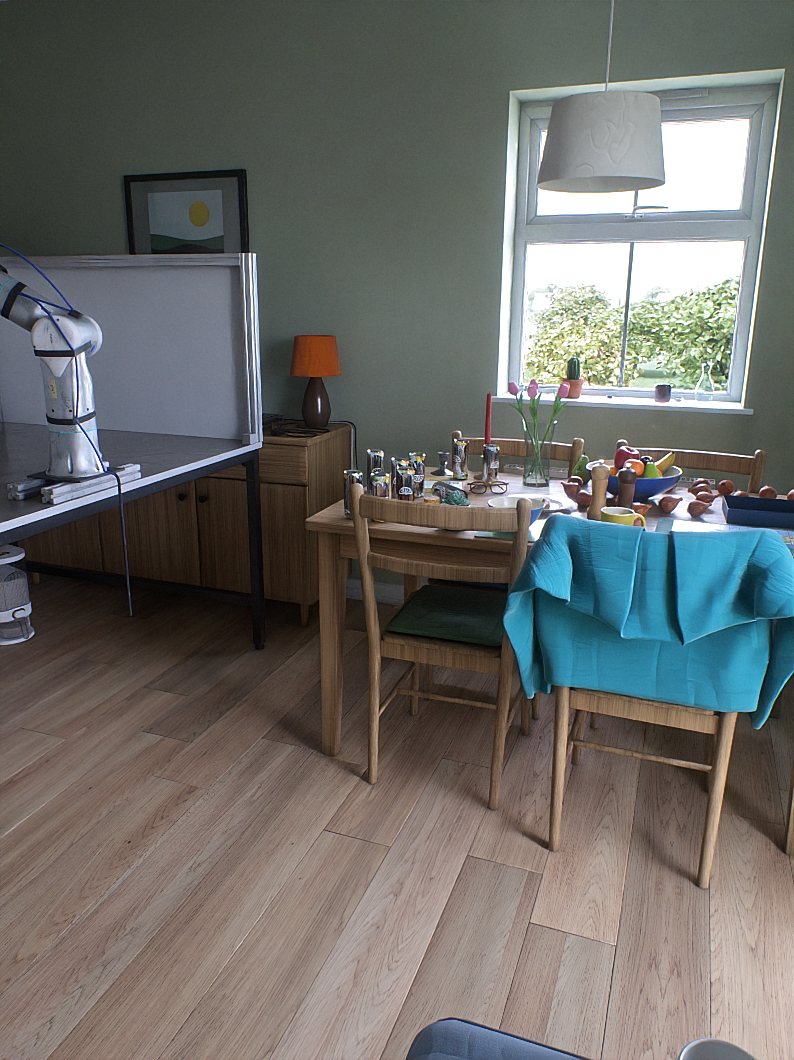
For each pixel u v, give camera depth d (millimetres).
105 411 3238
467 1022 880
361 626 3436
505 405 3288
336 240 3366
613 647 1847
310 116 3275
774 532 1656
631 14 2793
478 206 3131
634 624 1762
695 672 1785
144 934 1766
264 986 1635
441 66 3052
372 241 3313
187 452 2787
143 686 2893
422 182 3183
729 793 2287
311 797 2255
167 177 3539
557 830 2028
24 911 1830
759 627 1714
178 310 3004
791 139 2720
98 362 3191
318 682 2932
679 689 1807
